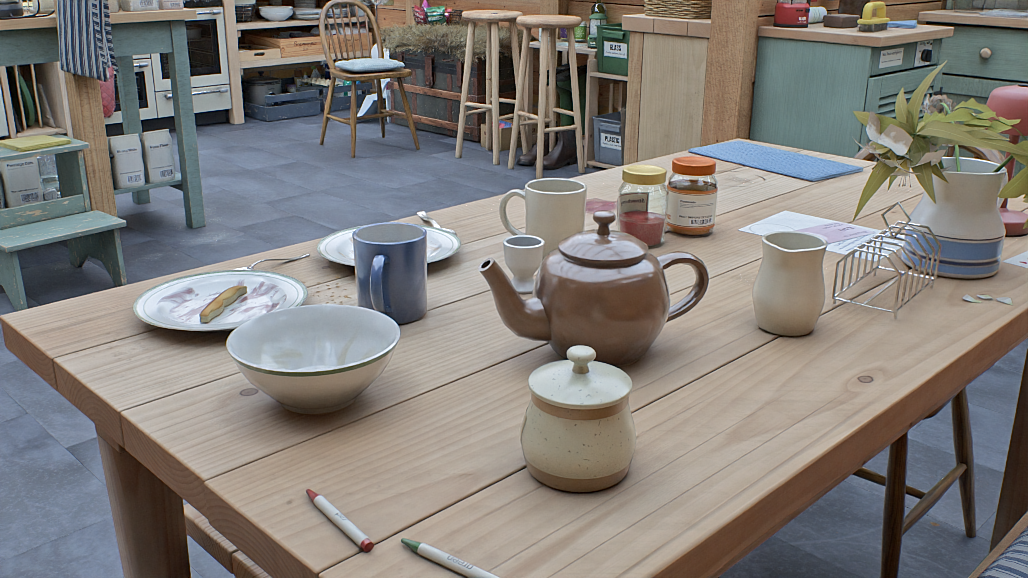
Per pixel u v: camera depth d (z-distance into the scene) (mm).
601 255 918
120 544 1182
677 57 3214
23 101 5410
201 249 3721
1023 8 3792
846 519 2025
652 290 923
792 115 2959
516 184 4736
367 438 818
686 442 816
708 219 1367
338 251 1253
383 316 914
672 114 3284
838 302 1133
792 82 2933
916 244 1235
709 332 1044
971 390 2610
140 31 3628
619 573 647
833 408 877
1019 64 3475
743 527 726
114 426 877
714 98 3050
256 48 6478
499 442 813
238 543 729
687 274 1223
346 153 5375
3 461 2214
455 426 839
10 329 1051
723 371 950
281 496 732
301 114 6414
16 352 1055
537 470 745
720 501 731
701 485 752
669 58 3238
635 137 3420
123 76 4134
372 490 741
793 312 1014
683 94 3232
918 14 3754
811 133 2928
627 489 746
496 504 724
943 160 1261
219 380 921
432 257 1226
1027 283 1202
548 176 4899
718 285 1185
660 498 734
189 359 966
